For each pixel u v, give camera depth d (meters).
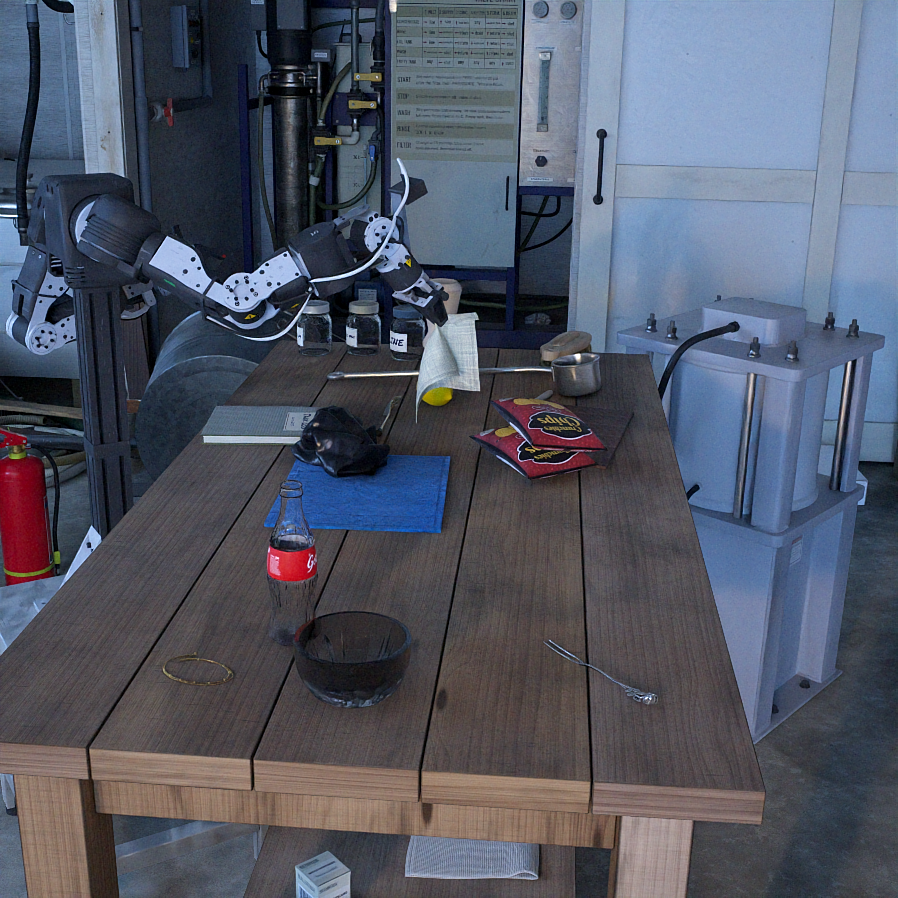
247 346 3.644
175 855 2.130
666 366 2.582
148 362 4.557
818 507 2.701
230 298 1.772
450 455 1.866
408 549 1.529
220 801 1.194
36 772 1.113
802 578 2.870
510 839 1.180
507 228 5.577
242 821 1.199
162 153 4.876
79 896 1.217
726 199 4.195
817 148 4.137
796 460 2.550
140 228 1.799
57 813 1.186
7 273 4.710
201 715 1.154
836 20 3.982
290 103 5.561
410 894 1.878
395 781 1.083
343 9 6.200
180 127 5.094
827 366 2.514
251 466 1.804
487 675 1.236
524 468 1.752
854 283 4.271
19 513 3.127
